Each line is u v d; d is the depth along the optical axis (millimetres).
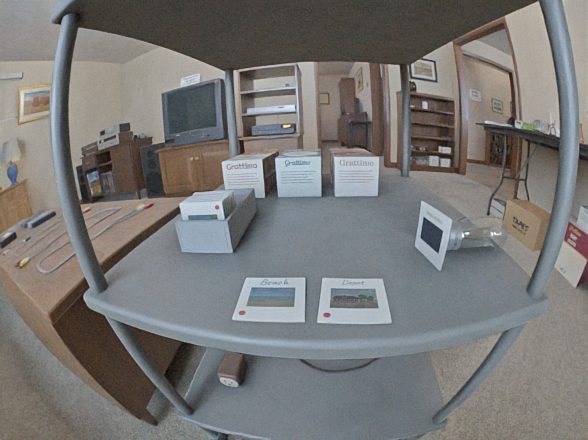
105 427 280
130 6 114
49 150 1850
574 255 551
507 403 284
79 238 149
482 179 2728
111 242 384
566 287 548
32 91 1173
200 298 176
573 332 318
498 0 77
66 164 128
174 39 243
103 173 2371
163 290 183
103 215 555
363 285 181
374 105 4092
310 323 150
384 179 516
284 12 220
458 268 187
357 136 4874
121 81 3120
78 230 147
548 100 887
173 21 186
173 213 553
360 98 5338
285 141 1957
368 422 263
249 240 270
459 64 2320
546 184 1177
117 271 207
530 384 287
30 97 1177
